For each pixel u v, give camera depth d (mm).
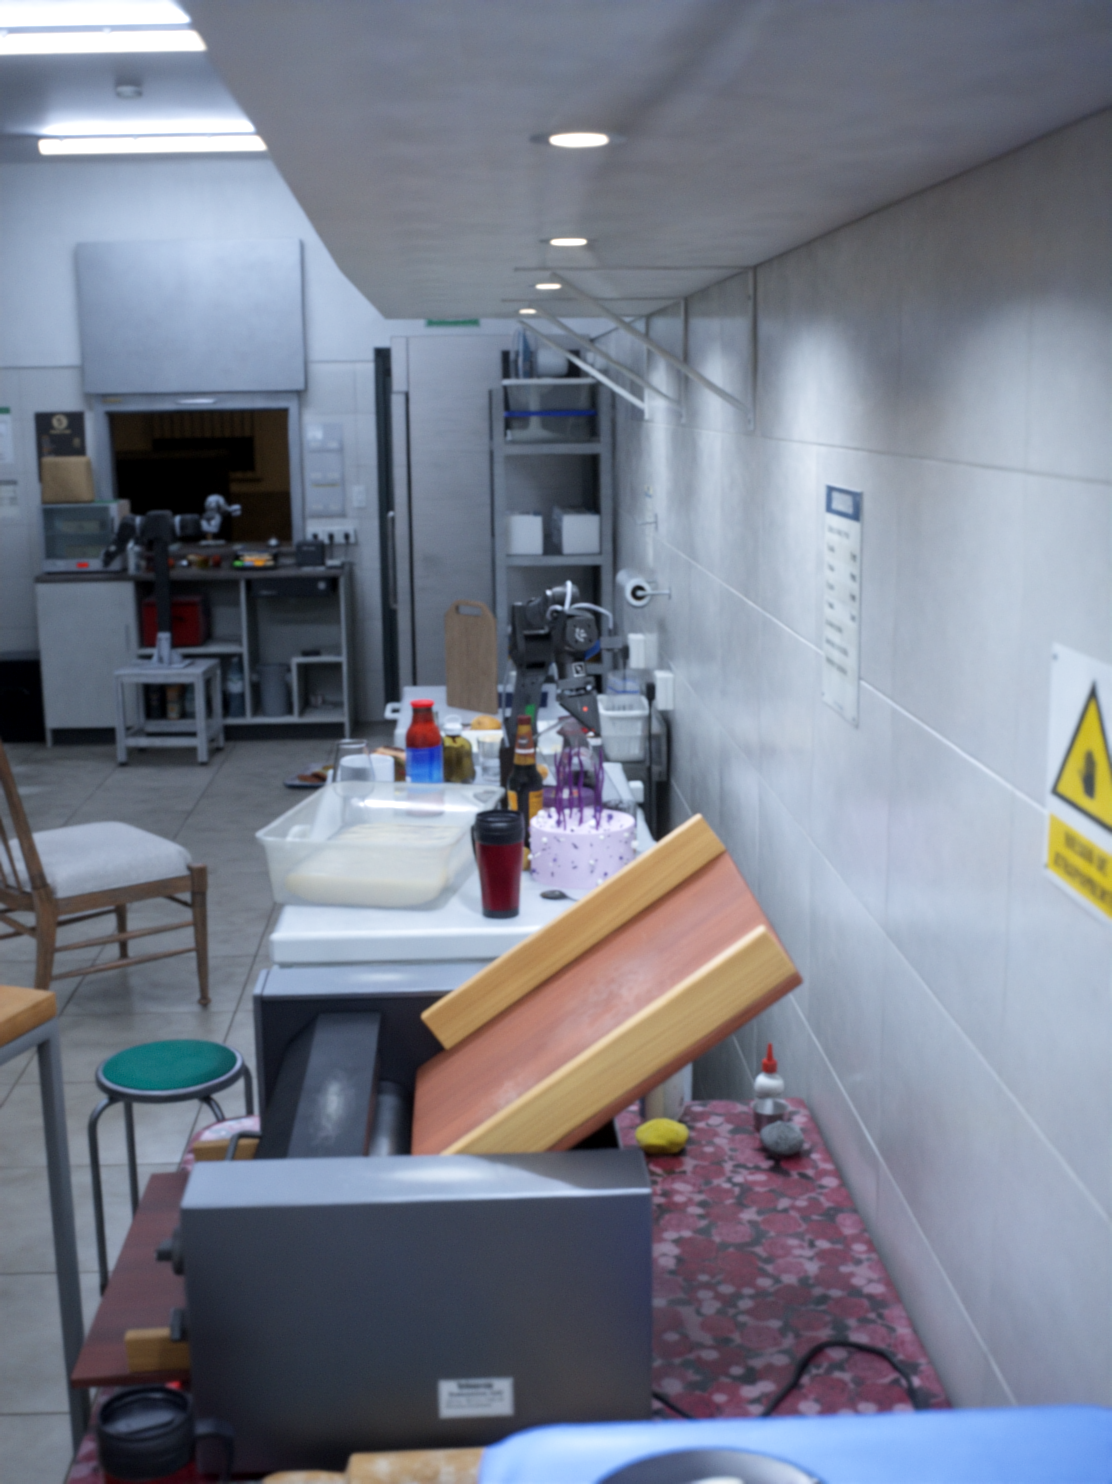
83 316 9077
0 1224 3754
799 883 2590
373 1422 1631
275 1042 2160
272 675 9099
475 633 5075
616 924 2130
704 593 3551
